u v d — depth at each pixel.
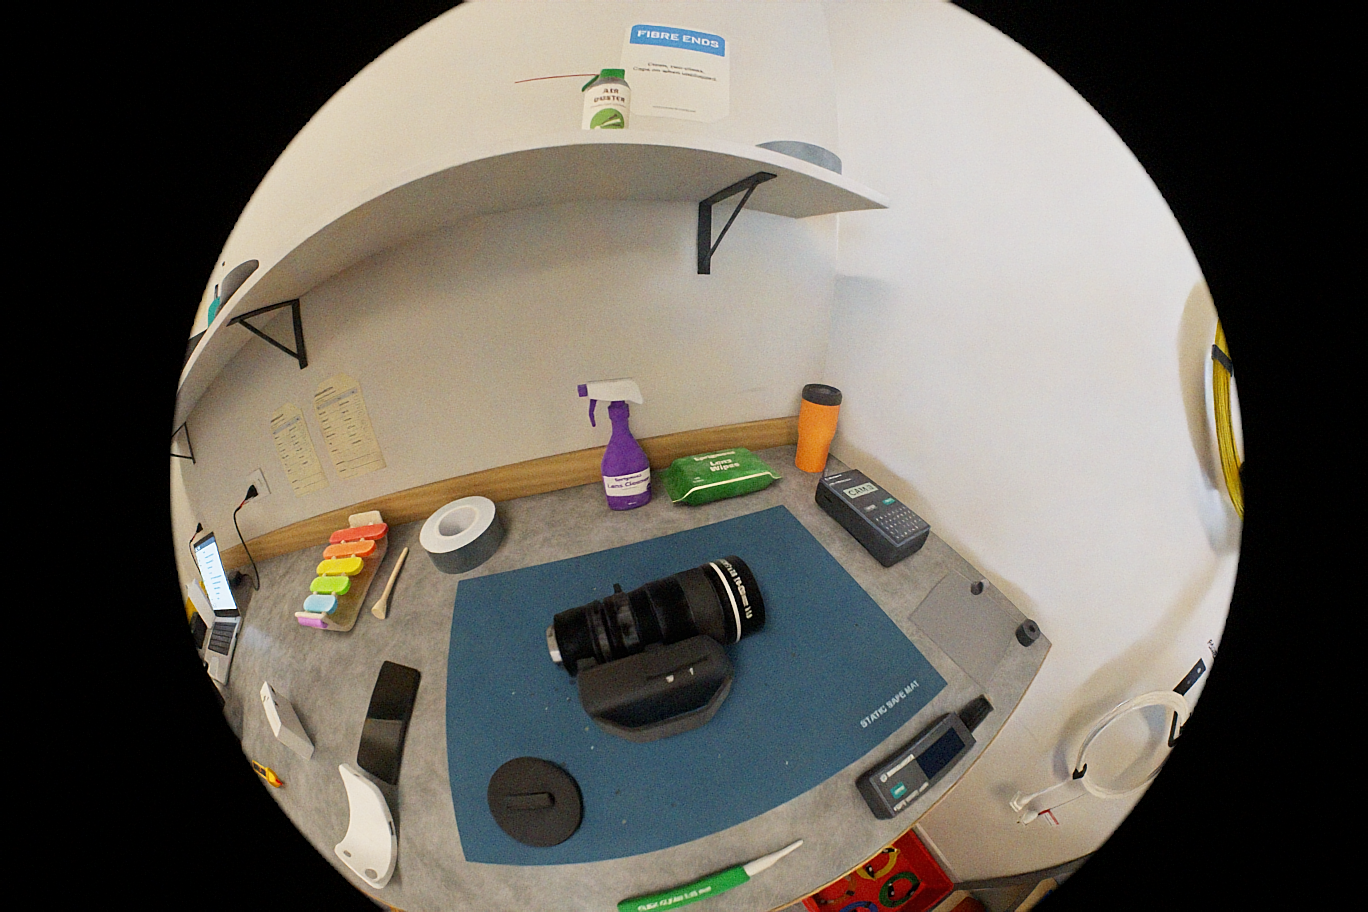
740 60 0.258
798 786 0.209
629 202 0.406
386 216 0.162
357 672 0.218
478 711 0.244
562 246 0.409
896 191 0.383
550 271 0.424
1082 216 0.108
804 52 0.246
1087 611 0.228
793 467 0.698
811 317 0.652
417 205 0.183
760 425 0.723
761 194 0.379
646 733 0.218
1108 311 0.145
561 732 0.247
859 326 0.602
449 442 0.487
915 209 0.370
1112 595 0.187
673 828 0.176
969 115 0.154
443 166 0.136
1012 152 0.144
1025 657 0.272
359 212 0.114
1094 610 0.215
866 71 0.231
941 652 0.316
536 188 0.277
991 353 0.356
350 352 0.308
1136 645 0.118
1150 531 0.130
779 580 0.435
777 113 0.360
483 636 0.327
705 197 0.411
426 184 0.148
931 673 0.293
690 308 0.551
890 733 0.242
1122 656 0.139
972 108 0.137
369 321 0.306
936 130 0.231
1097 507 0.225
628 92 0.215
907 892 0.267
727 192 0.371
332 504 0.393
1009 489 0.374
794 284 0.596
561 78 0.206
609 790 0.203
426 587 0.375
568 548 0.479
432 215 0.233
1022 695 0.229
